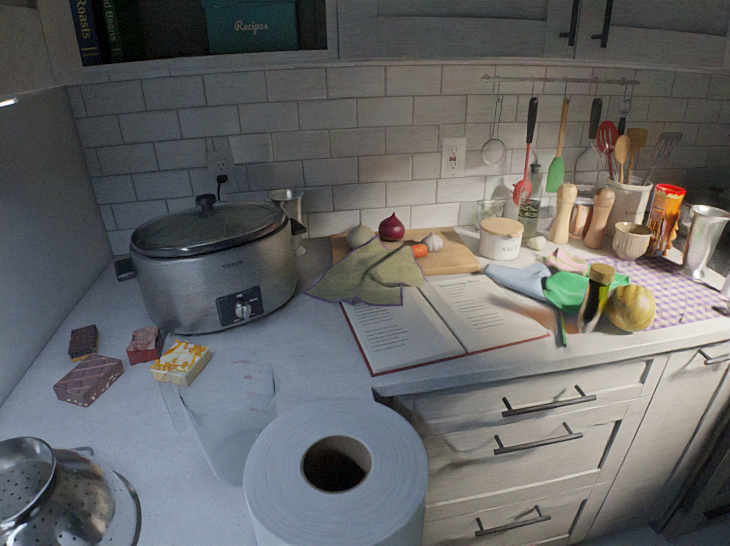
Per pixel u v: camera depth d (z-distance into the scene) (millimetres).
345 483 290
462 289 941
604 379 855
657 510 1196
